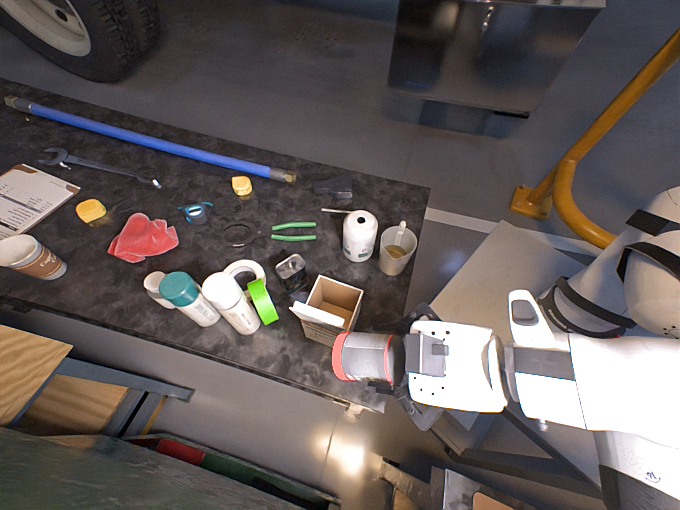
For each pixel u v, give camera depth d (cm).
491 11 159.6
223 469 129.8
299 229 97.2
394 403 155.9
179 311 83.9
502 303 81.3
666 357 27.9
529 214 211.4
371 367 44.9
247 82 285.8
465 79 186.0
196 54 304.2
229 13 339.8
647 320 45.9
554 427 68.0
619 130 252.0
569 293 62.4
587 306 59.2
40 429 114.3
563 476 72.3
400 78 195.6
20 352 74.4
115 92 273.9
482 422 133.1
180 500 51.5
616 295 57.0
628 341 30.4
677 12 324.4
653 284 45.2
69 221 97.9
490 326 78.3
